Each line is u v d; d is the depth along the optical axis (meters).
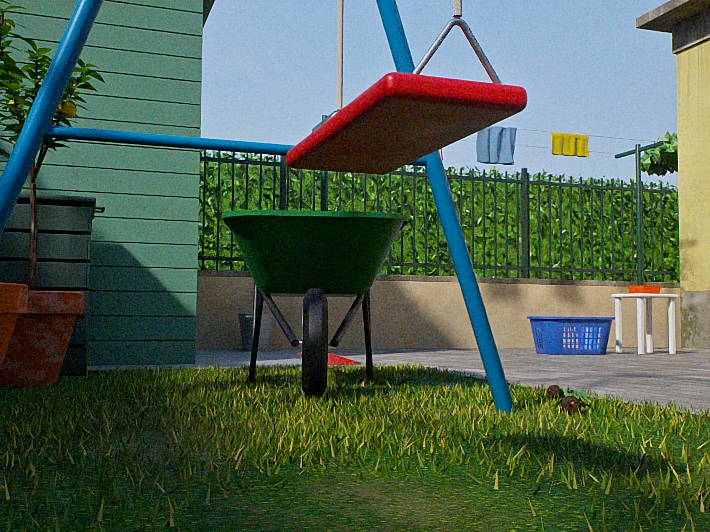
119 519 0.993
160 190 4.201
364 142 1.045
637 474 1.323
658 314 7.421
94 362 4.040
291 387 2.866
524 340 6.947
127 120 4.170
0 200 1.746
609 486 1.173
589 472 1.291
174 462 1.389
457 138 1.017
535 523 0.999
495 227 7.031
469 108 0.872
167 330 4.166
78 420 1.935
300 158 1.167
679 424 1.902
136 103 4.191
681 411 2.155
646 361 4.910
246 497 1.125
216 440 1.506
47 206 3.340
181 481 1.231
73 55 1.799
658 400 2.541
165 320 4.166
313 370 2.339
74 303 2.843
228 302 6.130
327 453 1.490
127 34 4.199
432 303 6.686
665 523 1.009
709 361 5.003
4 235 3.280
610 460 1.386
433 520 1.007
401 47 2.051
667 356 5.619
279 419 1.909
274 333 6.231
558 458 1.463
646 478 1.178
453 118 0.916
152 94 4.220
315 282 2.673
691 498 1.144
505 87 0.874
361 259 2.611
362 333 6.467
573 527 0.982
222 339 6.096
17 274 3.286
